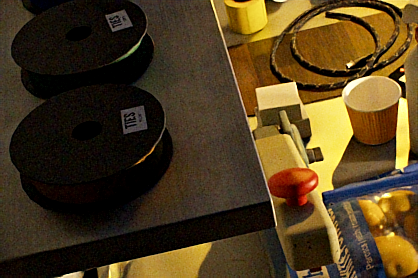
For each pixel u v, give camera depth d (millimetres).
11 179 768
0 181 768
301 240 1092
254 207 700
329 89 1687
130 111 758
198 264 1433
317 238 1092
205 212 702
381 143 1562
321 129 1616
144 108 758
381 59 1726
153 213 710
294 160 1294
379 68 1708
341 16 1846
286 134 1399
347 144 1576
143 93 773
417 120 1475
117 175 718
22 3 975
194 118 787
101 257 710
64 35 859
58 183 708
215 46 859
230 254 1437
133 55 843
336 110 1646
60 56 835
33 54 844
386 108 1502
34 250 702
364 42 1774
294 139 1482
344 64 1734
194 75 831
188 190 723
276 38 1832
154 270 1439
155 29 897
